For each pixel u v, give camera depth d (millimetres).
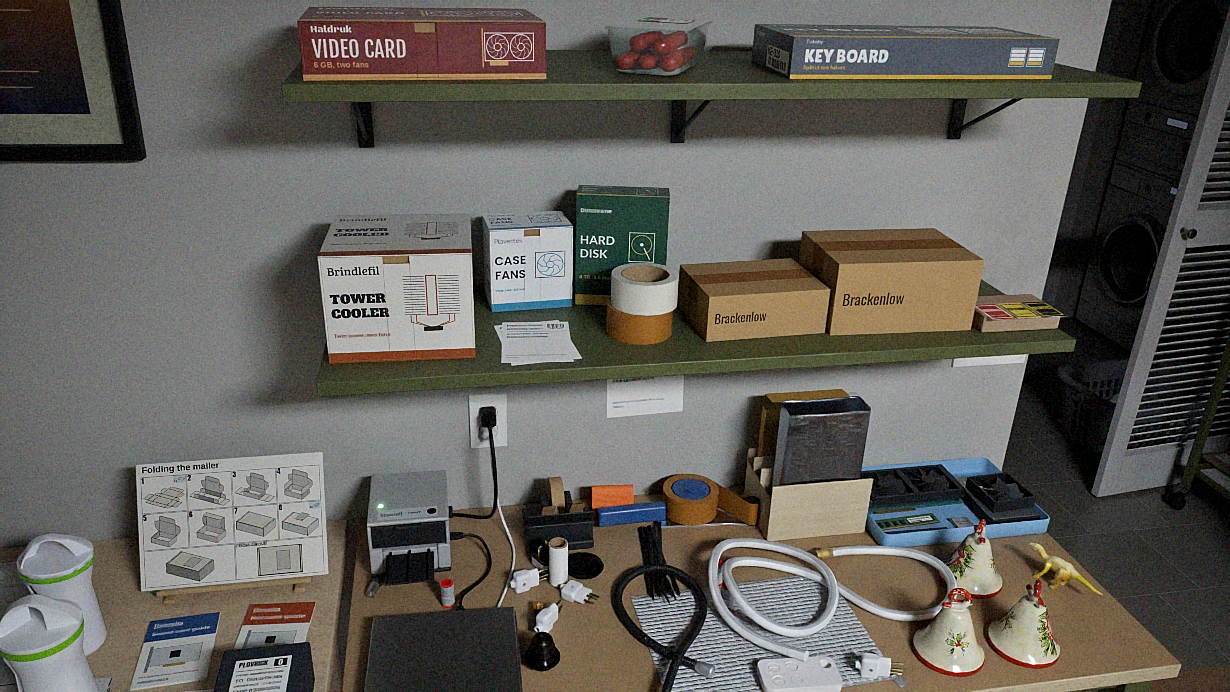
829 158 1645
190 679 1373
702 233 1659
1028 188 1743
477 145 1521
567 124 1534
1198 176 2788
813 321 1457
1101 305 4580
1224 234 2915
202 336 1568
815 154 1637
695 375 1777
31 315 1502
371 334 1314
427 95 1138
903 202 1707
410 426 1710
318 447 1693
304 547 1581
